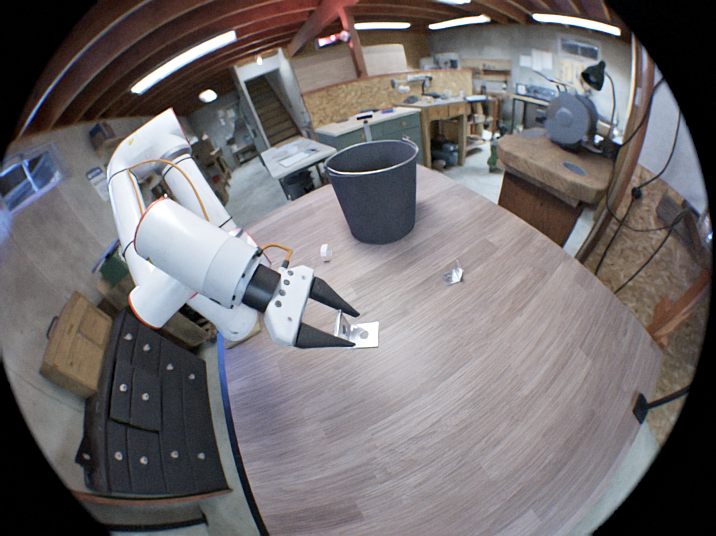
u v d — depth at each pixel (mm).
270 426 373
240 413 402
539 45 1352
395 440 313
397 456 288
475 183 2011
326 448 325
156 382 701
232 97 4410
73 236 622
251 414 398
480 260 546
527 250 515
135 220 244
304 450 327
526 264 487
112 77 561
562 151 564
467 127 2572
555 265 448
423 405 348
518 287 452
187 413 802
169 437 573
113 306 759
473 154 2525
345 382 422
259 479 280
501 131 1738
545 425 223
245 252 202
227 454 803
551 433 205
